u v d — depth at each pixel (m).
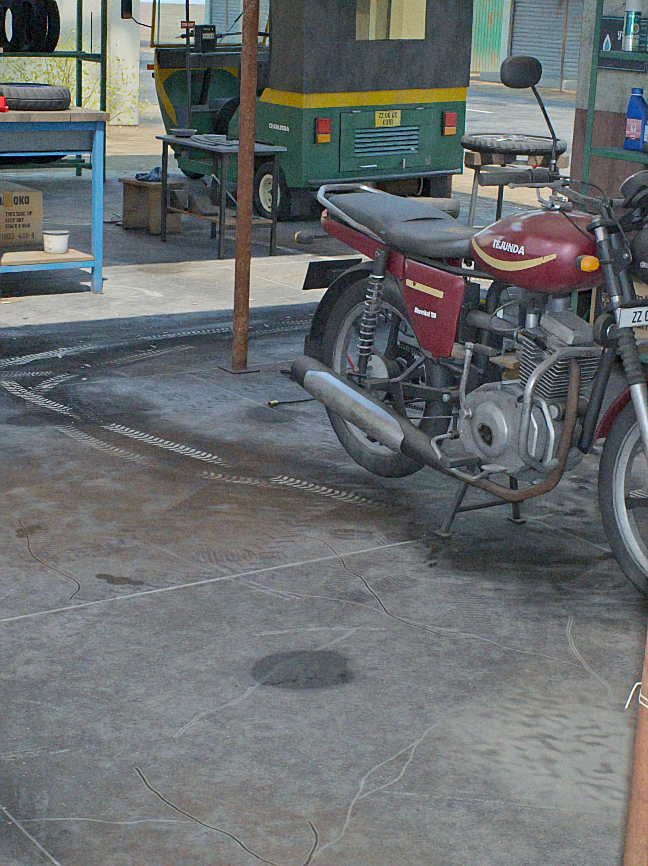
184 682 3.535
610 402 6.159
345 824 2.967
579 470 5.255
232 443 5.379
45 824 2.919
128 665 3.608
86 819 2.942
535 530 4.642
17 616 3.853
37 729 3.283
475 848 2.905
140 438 5.387
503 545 4.504
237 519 4.621
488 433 4.336
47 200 10.912
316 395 4.841
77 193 11.329
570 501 4.928
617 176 6.959
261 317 7.424
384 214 4.660
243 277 6.278
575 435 4.233
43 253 7.757
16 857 2.805
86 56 11.754
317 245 9.552
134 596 4.020
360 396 4.711
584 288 4.177
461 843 2.920
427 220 4.677
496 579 4.243
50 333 6.893
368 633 3.849
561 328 4.201
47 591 4.018
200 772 3.137
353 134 10.243
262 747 3.251
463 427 4.455
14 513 4.584
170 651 3.694
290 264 8.862
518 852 2.898
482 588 4.175
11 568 4.161
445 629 3.895
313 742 3.283
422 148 10.582
